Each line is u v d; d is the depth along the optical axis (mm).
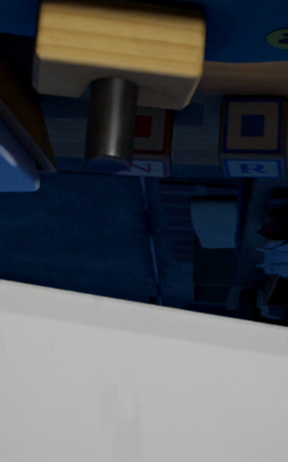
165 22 341
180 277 4716
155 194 3350
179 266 4471
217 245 3524
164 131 502
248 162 494
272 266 1874
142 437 78
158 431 79
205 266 3817
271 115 491
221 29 364
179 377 85
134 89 348
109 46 336
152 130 503
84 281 4991
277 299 2414
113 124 339
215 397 84
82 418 78
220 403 84
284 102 492
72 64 336
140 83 347
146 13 341
